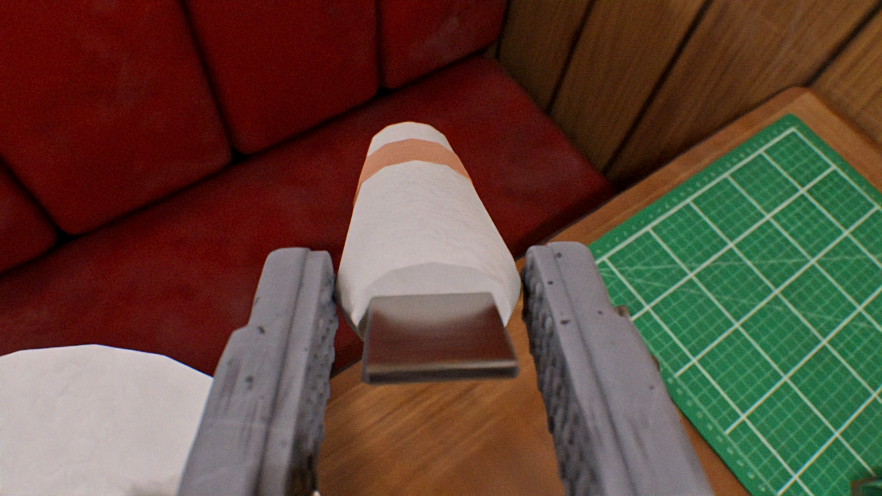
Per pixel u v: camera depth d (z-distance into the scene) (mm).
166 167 734
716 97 716
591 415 77
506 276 103
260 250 778
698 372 444
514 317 452
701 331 460
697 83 729
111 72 602
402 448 400
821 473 420
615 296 465
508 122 923
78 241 762
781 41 618
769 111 580
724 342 458
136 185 726
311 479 85
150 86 640
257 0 644
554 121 997
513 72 1023
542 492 397
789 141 560
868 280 499
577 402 80
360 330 100
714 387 440
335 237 801
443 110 918
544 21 898
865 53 557
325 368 97
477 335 84
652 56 765
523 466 403
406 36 823
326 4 703
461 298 97
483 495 392
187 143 727
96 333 702
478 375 78
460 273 98
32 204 673
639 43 772
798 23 594
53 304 712
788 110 584
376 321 89
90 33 561
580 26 843
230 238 780
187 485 68
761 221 514
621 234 492
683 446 73
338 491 383
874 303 490
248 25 660
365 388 415
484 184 863
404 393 416
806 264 499
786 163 548
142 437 125
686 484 68
